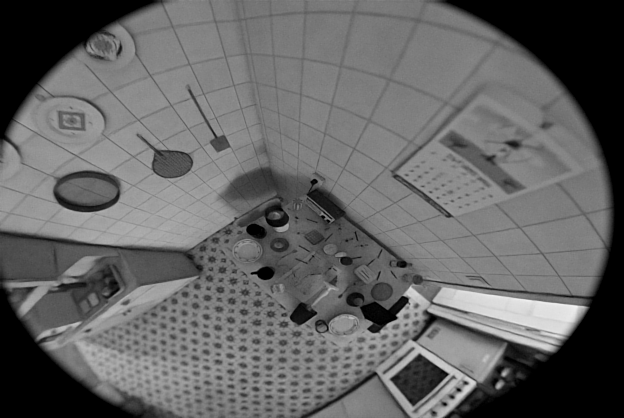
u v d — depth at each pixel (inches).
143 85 11.69
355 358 44.38
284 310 53.86
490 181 10.02
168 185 29.89
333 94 14.78
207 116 22.56
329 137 22.09
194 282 56.33
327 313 30.21
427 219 20.72
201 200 42.59
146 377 31.83
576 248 5.59
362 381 38.42
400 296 31.97
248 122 29.72
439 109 9.16
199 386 33.96
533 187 7.14
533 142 5.45
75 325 17.41
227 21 9.18
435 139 11.40
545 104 3.50
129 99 12.05
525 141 5.85
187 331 46.28
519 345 16.49
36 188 9.82
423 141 12.78
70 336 16.37
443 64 5.94
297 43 10.38
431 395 17.96
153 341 41.68
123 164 18.88
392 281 33.68
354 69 10.49
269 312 53.18
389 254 36.71
